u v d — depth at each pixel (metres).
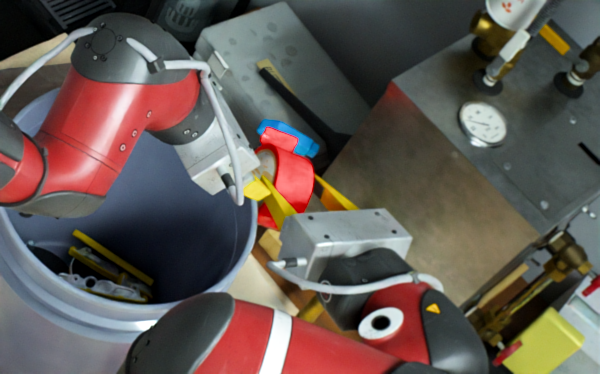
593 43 1.420
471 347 1.085
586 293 1.427
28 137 1.003
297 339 0.702
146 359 0.715
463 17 1.729
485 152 1.370
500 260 1.383
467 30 1.733
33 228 1.568
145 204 1.510
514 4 1.381
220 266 1.354
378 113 1.444
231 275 1.243
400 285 1.155
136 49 1.012
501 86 1.440
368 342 1.119
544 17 1.332
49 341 1.301
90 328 1.242
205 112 1.126
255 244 1.716
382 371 0.699
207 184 1.184
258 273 1.678
